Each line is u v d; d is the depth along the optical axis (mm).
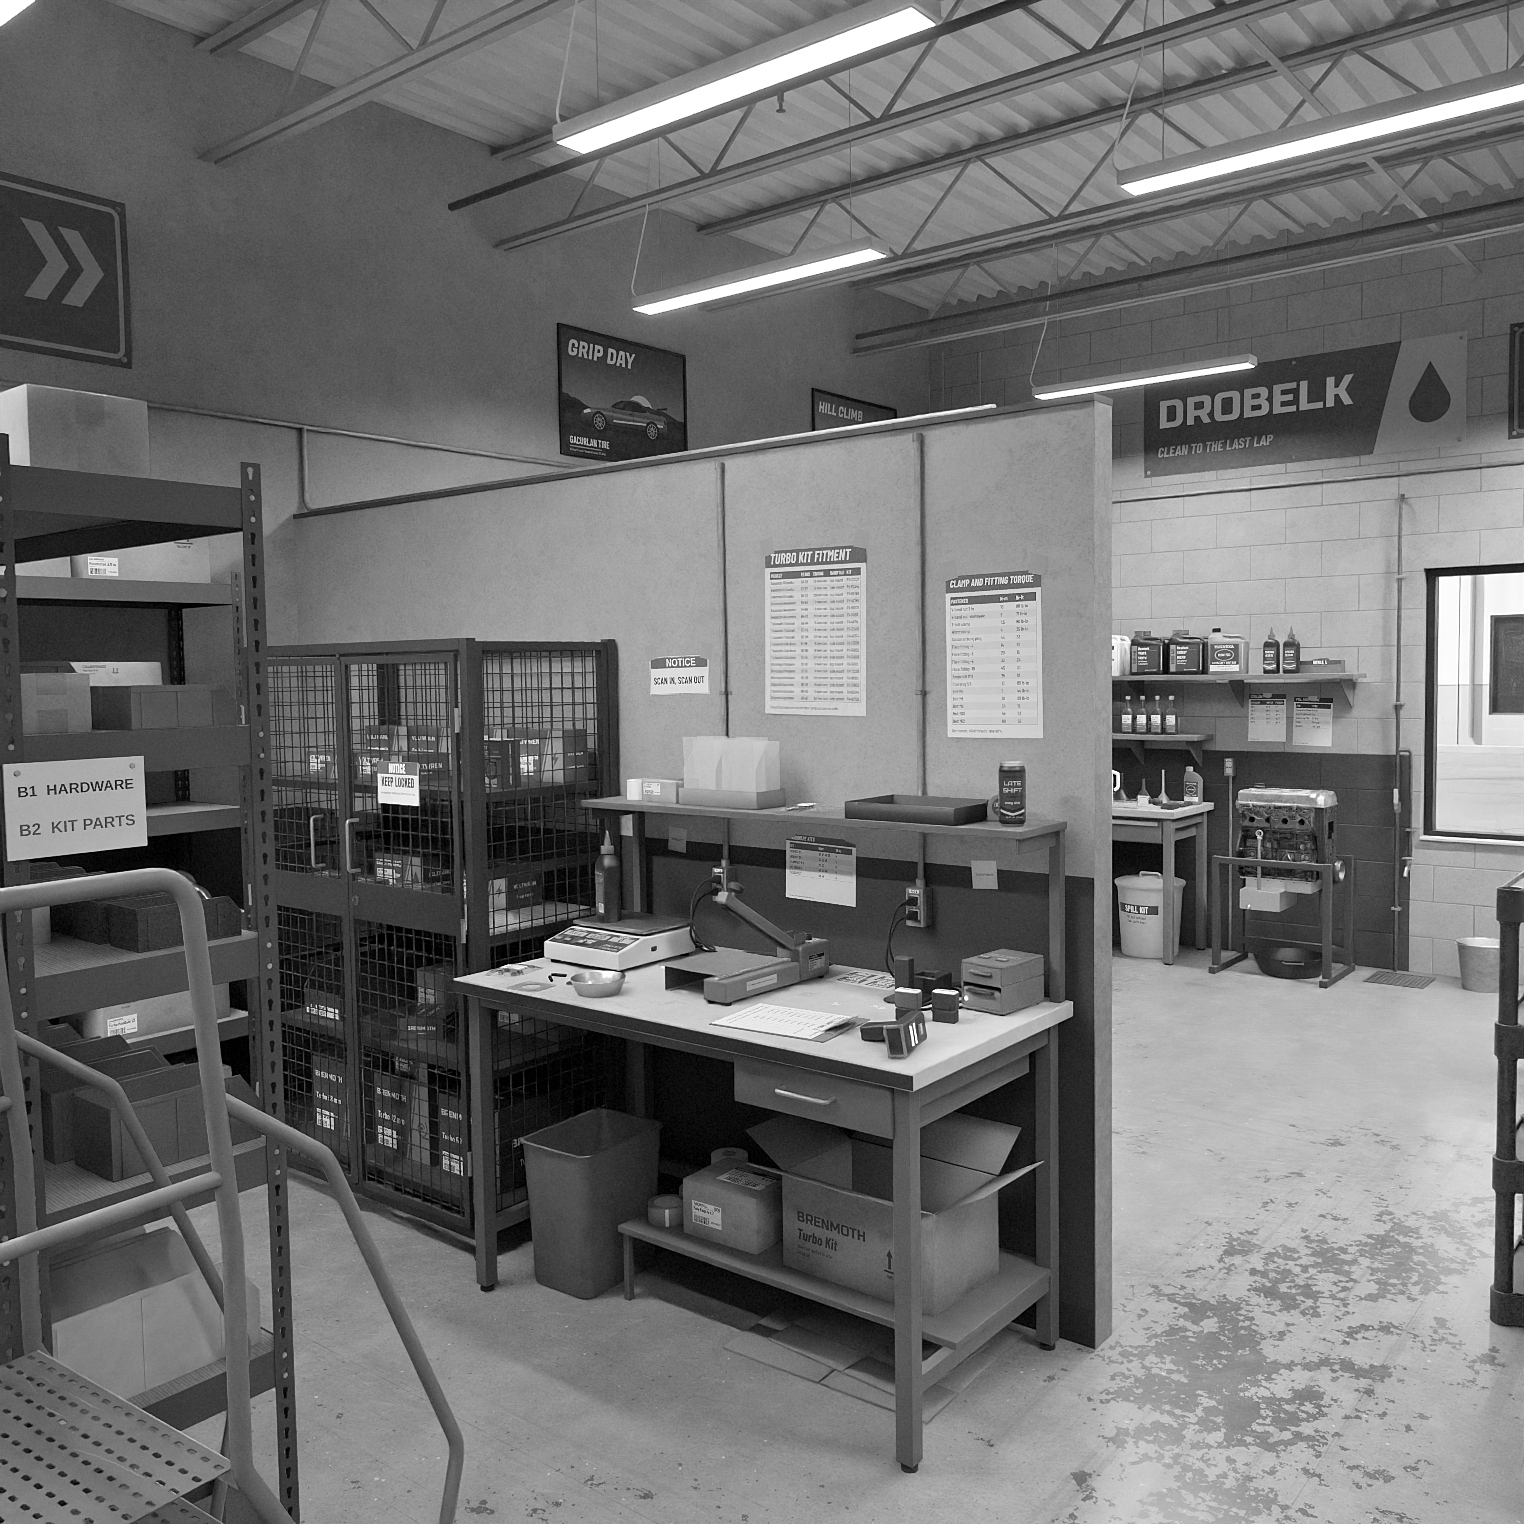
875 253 5013
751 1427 3107
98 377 4866
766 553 3960
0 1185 2263
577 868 4497
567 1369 3379
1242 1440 3023
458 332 6119
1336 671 7535
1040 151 6438
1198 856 8147
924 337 8210
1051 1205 3400
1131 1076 5700
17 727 2077
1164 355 8208
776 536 3935
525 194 6408
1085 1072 3409
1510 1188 3492
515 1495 2864
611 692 4349
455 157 6082
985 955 3355
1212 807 8137
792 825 3955
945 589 3587
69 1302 2419
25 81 4648
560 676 4549
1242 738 8040
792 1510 2798
